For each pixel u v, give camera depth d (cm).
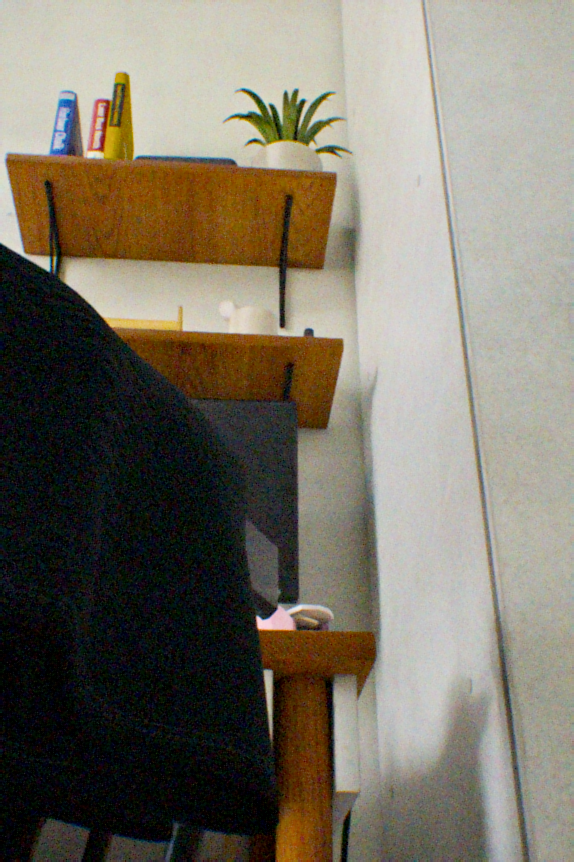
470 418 86.6
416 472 109.0
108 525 47.3
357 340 163.0
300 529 143.9
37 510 40.8
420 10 117.7
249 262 168.7
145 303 163.5
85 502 43.3
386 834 118.0
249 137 186.4
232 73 195.6
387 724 120.3
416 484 108.7
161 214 159.1
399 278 124.5
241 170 152.6
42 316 47.1
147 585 49.2
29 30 197.5
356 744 74.8
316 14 207.6
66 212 158.7
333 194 155.6
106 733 43.9
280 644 75.4
